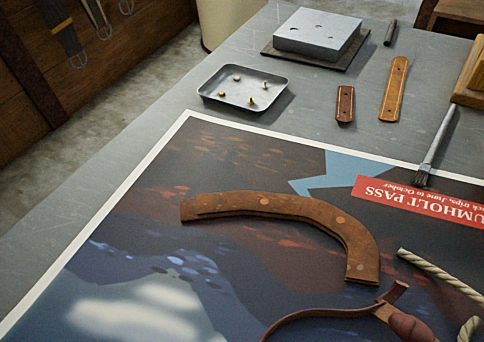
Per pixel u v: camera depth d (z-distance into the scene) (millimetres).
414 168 448
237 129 496
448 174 441
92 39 1814
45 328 337
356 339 328
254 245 388
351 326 335
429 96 531
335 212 400
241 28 655
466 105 514
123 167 460
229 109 523
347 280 357
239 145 477
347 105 518
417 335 298
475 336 328
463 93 505
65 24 1581
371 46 612
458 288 342
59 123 1831
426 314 340
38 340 330
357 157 461
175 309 348
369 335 330
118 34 1941
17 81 1576
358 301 349
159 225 405
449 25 1776
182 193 432
